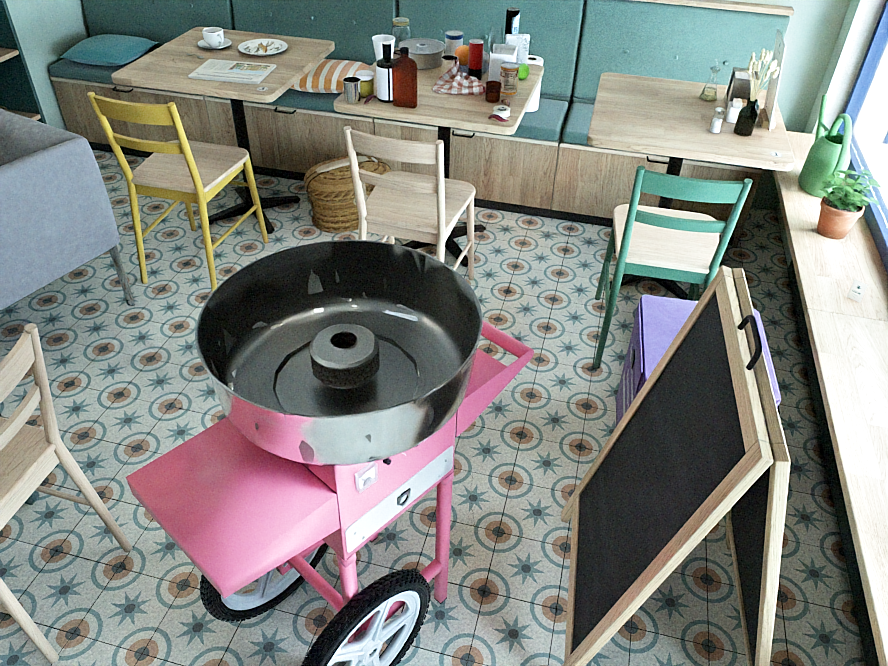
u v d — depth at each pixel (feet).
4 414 7.973
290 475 4.347
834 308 7.287
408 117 8.643
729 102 8.715
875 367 6.591
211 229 11.110
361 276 5.124
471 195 9.071
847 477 5.566
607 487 6.052
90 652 5.926
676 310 7.355
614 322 9.573
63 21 12.388
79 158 8.064
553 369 8.811
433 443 4.857
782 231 11.403
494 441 7.868
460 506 7.181
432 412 3.999
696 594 6.495
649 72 10.945
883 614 4.674
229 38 10.637
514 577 6.580
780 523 4.010
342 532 4.500
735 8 10.173
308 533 4.213
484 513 7.124
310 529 4.210
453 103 8.915
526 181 11.223
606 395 8.480
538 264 10.603
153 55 9.981
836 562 6.792
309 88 11.246
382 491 4.639
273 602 6.184
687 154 8.071
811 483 7.529
